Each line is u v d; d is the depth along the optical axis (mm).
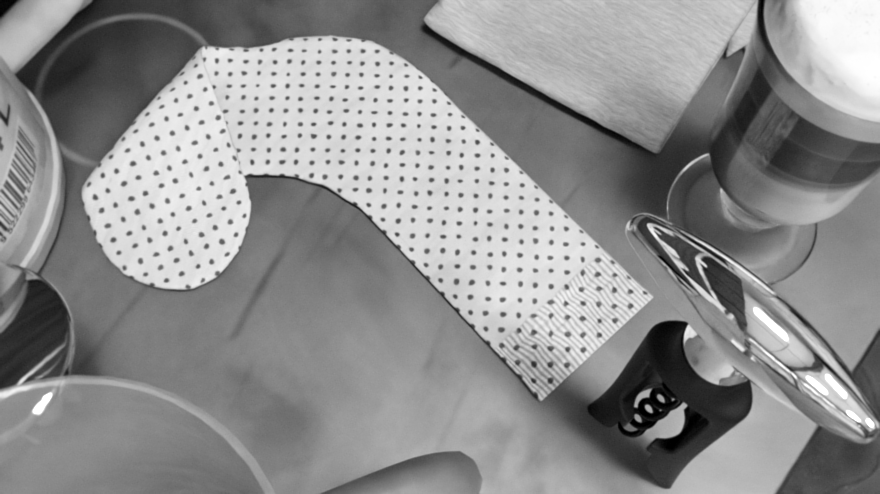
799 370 239
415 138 452
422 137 453
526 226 435
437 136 453
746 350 243
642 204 446
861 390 241
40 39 406
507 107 466
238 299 419
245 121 453
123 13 481
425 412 401
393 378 407
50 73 465
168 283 417
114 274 422
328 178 442
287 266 427
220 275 424
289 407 400
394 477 244
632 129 451
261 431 395
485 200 440
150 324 413
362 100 460
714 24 481
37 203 402
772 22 306
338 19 485
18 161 382
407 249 429
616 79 462
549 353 410
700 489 392
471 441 397
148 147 433
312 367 408
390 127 454
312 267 427
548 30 473
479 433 398
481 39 467
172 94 442
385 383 406
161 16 481
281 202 440
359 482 246
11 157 376
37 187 401
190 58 471
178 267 420
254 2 487
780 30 302
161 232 427
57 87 462
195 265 421
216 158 440
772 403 408
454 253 428
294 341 412
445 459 252
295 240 432
